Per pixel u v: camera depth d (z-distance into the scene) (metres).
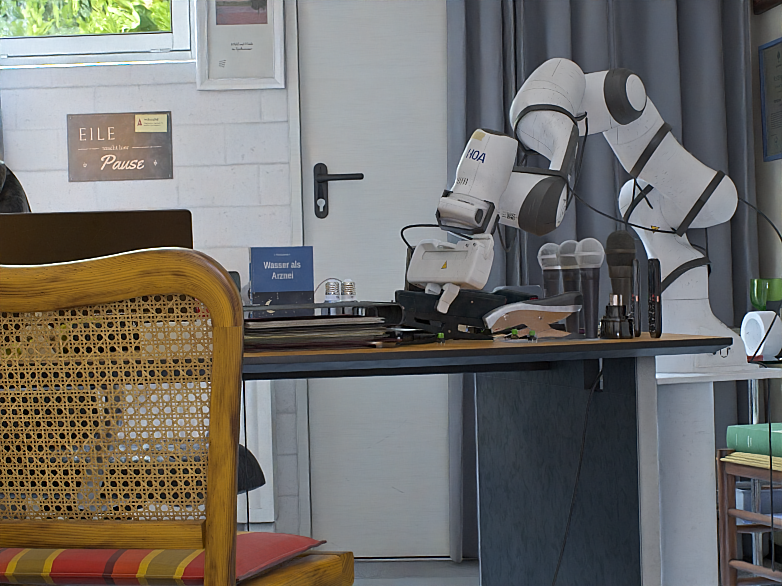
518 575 3.883
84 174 6.018
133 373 2.500
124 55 6.110
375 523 5.982
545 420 3.705
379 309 3.336
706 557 3.850
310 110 5.983
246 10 5.968
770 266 5.746
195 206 6.001
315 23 5.979
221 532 2.506
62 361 2.518
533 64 5.824
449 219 3.267
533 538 3.790
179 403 2.498
